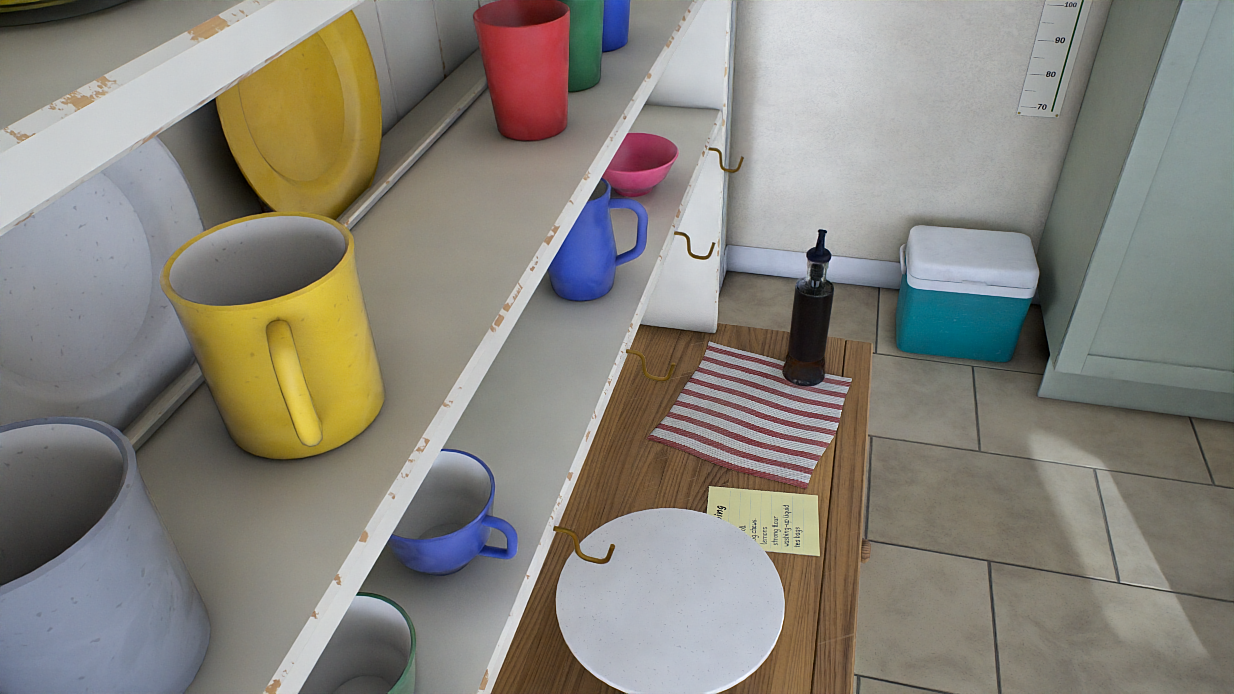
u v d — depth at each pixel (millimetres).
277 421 403
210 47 252
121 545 282
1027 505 2372
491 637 594
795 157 2990
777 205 3114
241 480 413
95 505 334
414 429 436
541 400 782
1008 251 2733
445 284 538
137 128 230
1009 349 2810
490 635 595
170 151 493
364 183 637
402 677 502
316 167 600
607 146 688
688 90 1265
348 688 561
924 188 2942
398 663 559
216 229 416
